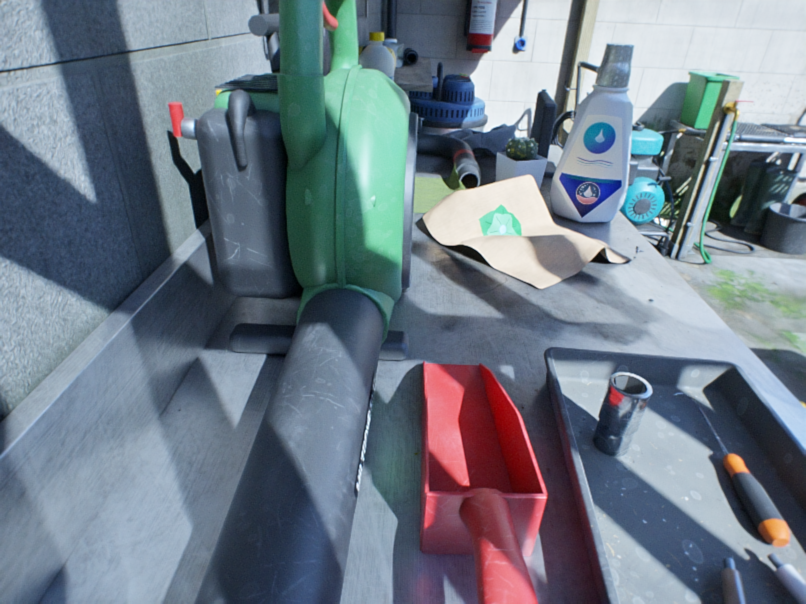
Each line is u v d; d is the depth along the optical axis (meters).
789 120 3.137
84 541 0.330
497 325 0.575
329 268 0.421
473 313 0.595
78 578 0.309
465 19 2.822
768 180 3.037
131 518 0.346
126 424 0.379
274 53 0.522
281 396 0.323
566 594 0.312
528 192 0.831
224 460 0.392
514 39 2.963
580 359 0.480
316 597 0.223
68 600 0.298
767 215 3.130
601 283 0.674
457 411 0.447
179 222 0.495
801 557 0.336
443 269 0.690
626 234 0.827
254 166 0.426
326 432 0.295
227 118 0.414
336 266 0.416
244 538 0.235
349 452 0.298
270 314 0.576
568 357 0.480
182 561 0.321
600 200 0.837
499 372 0.501
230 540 0.238
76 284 0.348
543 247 0.705
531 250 0.706
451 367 0.501
